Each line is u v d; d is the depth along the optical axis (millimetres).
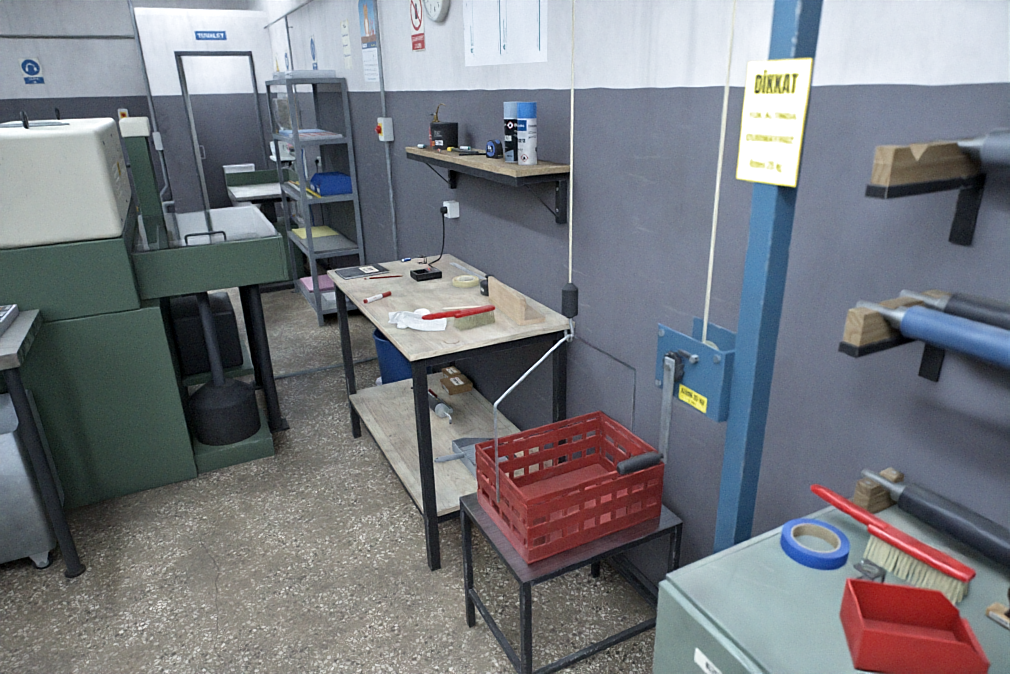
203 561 2509
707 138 1631
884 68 1207
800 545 1157
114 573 2457
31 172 2416
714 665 1024
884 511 1282
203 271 2918
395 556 2511
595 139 2055
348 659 2062
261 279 3042
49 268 2535
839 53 1280
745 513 1260
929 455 1265
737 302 1642
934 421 1244
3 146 2356
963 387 1185
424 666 2031
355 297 2676
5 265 2469
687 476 1950
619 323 2121
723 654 999
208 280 2939
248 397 3161
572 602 2268
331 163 5443
